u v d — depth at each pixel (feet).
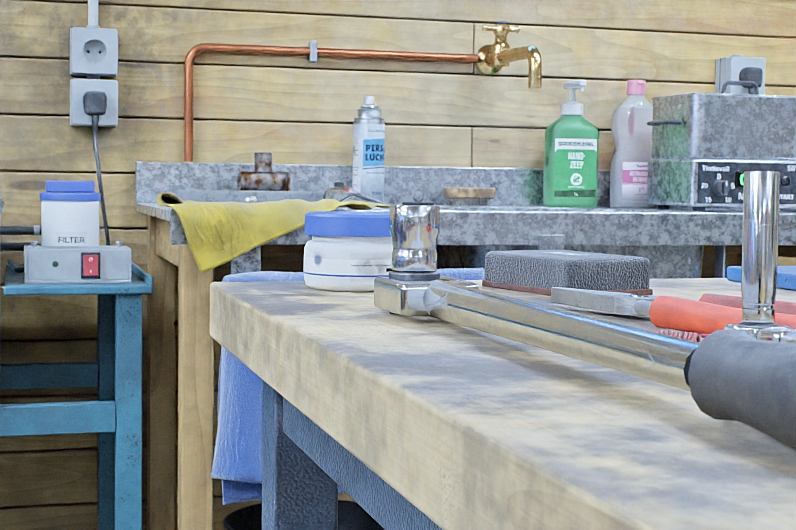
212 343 5.925
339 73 7.786
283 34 7.681
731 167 7.377
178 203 6.347
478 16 8.001
